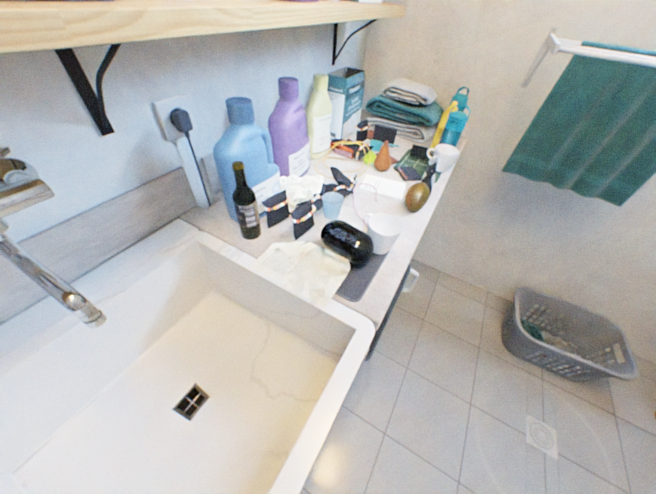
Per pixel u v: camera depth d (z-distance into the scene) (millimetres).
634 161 916
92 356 534
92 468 497
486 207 1445
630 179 943
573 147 974
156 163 613
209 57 623
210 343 680
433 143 1109
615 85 829
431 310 1635
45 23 246
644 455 1186
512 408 1278
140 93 529
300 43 870
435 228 1685
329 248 623
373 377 1327
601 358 1502
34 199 391
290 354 676
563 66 988
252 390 611
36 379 460
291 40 830
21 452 485
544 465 1132
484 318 1626
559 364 1333
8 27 229
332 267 625
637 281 1298
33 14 238
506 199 1369
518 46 1015
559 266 1442
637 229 1174
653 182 1057
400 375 1345
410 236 733
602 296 1424
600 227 1238
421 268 1877
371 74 1329
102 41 285
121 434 535
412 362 1397
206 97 656
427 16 1093
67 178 482
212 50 622
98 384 571
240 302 762
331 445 1119
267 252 646
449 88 1204
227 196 654
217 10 377
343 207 802
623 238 1220
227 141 572
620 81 820
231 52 667
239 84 726
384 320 873
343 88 973
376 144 1067
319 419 410
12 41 234
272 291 612
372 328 527
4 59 369
